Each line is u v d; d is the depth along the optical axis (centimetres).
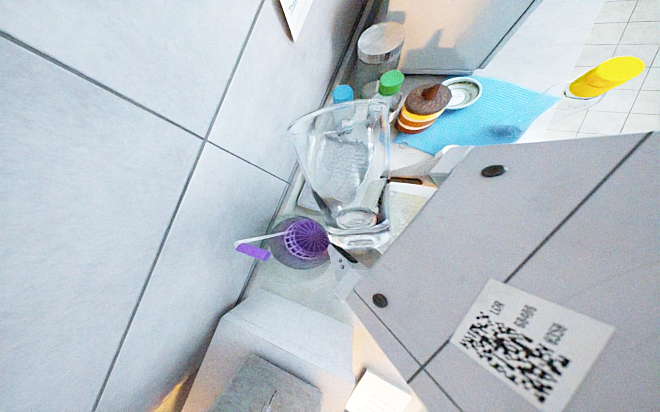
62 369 12.9
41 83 7.9
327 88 35.2
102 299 13.5
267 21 17.0
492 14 23.9
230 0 13.4
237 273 31.5
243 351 27.4
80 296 12.2
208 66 13.8
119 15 9.1
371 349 34.1
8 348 10.1
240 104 18.0
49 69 7.9
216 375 28.2
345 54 35.8
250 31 15.9
